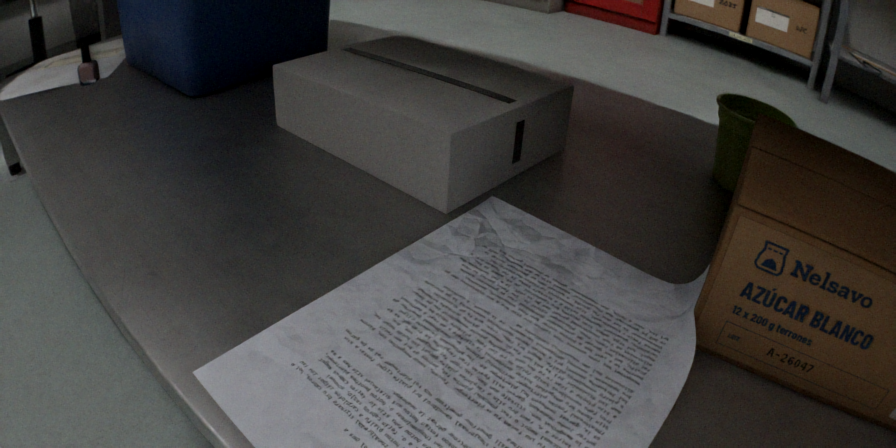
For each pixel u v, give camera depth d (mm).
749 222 258
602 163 526
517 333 322
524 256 389
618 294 356
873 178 302
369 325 322
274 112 599
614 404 275
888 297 215
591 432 260
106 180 455
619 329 327
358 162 486
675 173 519
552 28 2041
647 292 358
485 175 452
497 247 396
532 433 259
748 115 507
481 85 490
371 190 458
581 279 369
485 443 254
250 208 425
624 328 327
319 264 370
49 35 1882
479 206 443
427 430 259
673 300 346
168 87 680
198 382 271
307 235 398
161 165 483
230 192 445
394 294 347
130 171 471
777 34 1843
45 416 443
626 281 368
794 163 307
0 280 615
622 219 439
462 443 253
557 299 350
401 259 379
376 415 266
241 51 658
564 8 2415
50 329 555
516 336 320
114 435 447
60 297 608
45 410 449
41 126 574
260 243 386
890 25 1677
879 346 226
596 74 1536
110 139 534
